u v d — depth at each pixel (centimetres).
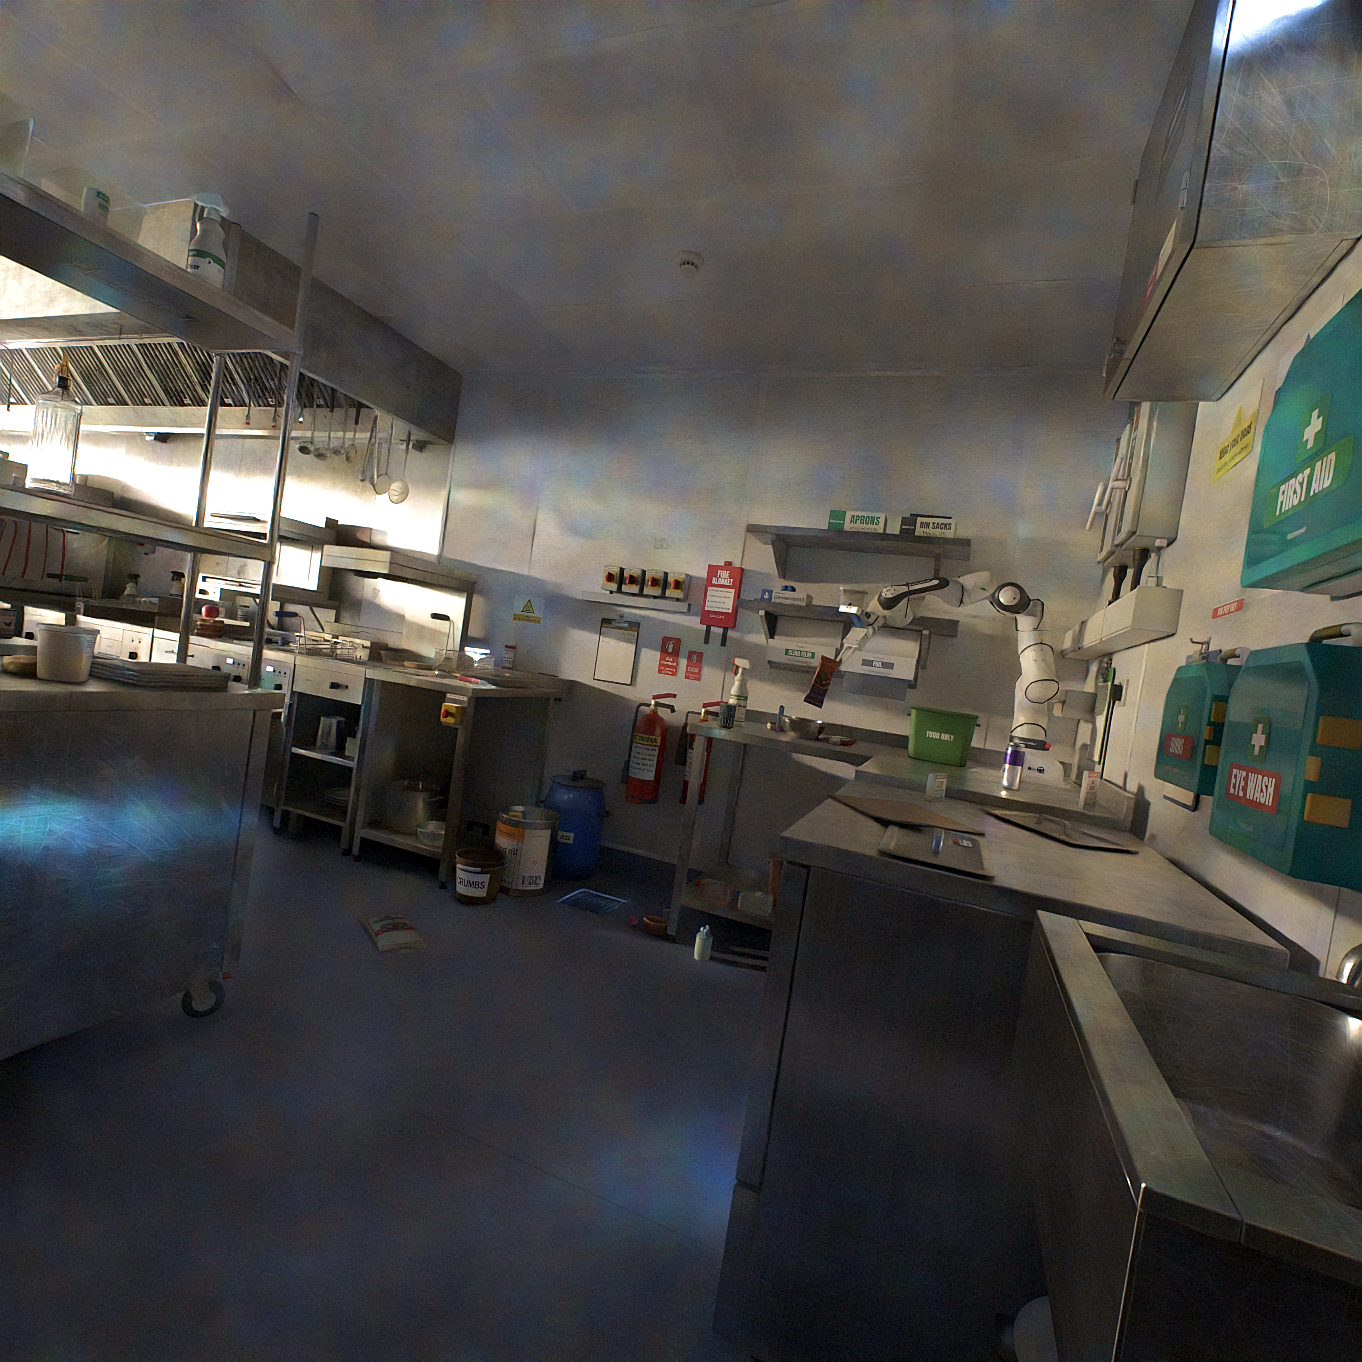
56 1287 114.9
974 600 264.6
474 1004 220.8
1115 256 226.7
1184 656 169.3
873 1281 110.2
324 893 289.8
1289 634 116.1
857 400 335.0
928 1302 107.3
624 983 249.5
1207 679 114.1
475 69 188.5
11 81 220.2
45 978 151.1
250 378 440.4
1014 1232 103.4
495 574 405.8
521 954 260.4
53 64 210.1
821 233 236.4
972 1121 105.8
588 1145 165.7
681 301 294.6
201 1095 163.4
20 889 144.5
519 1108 175.1
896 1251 109.1
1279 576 97.2
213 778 179.3
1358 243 113.6
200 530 168.9
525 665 397.0
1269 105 116.4
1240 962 70.2
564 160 219.1
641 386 375.7
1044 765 250.7
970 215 217.5
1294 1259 31.6
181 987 179.5
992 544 312.3
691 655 361.3
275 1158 148.1
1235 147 118.0
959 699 315.5
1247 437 149.5
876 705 328.3
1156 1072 45.0
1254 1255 32.2
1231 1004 68.0
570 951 269.1
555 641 390.5
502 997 227.5
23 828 143.5
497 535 406.0
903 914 110.1
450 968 241.8
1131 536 201.4
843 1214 112.1
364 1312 118.2
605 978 251.2
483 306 325.5
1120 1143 37.8
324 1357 110.2
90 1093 158.9
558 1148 163.2
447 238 272.7
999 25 155.3
